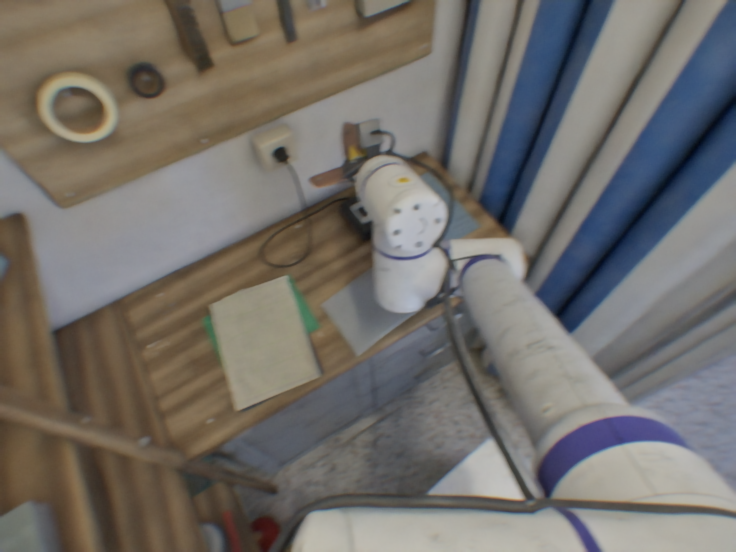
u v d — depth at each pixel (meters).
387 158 0.724
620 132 0.778
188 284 1.123
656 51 0.686
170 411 0.957
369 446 1.707
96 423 0.634
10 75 0.632
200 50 0.727
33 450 0.579
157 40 0.702
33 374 0.635
